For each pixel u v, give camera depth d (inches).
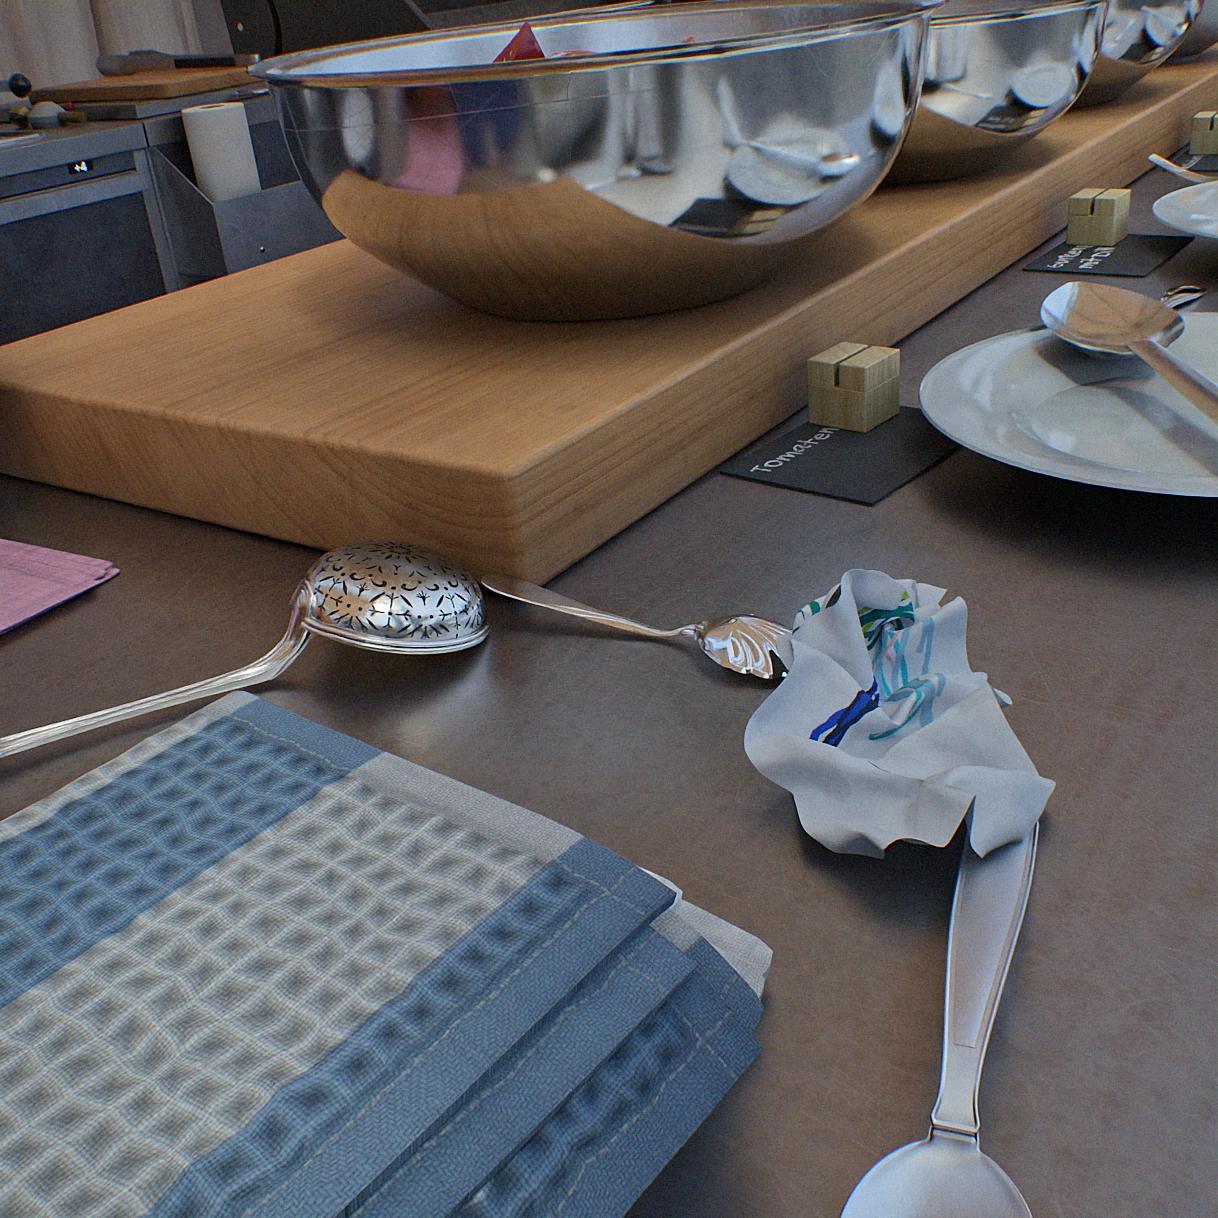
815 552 18.59
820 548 18.70
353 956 8.83
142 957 9.04
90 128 85.17
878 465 21.18
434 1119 7.70
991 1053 10.20
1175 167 39.17
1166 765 13.32
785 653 15.42
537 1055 8.31
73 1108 7.86
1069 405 22.27
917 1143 9.20
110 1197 7.24
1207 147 42.35
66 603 19.45
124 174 85.18
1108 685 14.76
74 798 10.89
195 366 23.27
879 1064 10.21
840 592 14.84
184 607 18.93
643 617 17.31
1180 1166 9.14
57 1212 7.18
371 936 8.99
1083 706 14.43
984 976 10.04
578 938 8.96
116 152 84.25
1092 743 13.79
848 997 10.87
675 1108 8.62
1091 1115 9.59
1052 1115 9.63
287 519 20.34
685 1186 9.38
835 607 13.86
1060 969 10.93
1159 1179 9.07
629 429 19.35
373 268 29.40
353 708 15.89
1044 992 10.72
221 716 11.90
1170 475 18.49
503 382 20.64
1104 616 16.18
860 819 12.86
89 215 84.04
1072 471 18.50
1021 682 14.99
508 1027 8.30
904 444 21.91
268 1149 7.47
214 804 10.64
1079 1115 9.60
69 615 19.06
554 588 18.34
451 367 21.68
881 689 14.90
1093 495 19.45
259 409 20.57
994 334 27.17
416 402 20.13
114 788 10.98
